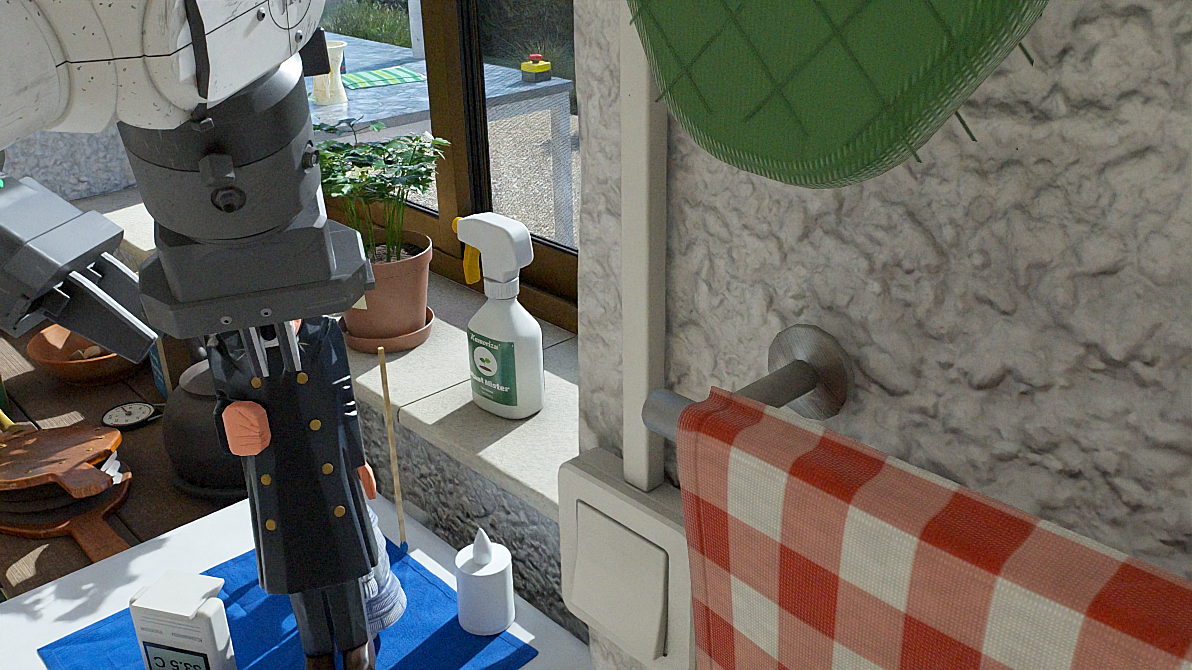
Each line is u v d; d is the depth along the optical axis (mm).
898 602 264
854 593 275
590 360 449
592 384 453
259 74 424
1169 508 279
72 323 613
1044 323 289
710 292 381
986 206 291
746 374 381
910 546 257
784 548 290
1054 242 280
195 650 753
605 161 402
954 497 262
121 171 1799
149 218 1649
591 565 447
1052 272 283
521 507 984
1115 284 271
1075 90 264
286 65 477
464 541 1094
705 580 324
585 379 455
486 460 962
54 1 350
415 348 1186
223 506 1118
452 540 1113
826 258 338
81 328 614
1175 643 216
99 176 1776
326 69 590
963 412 317
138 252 1520
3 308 576
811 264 343
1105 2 252
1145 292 266
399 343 1169
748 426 299
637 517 416
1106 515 293
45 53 351
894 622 267
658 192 371
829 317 344
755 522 296
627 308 394
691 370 402
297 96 480
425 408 1054
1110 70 256
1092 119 263
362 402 1174
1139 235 263
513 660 797
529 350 1001
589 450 454
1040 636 236
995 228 291
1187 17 241
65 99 369
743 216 358
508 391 1010
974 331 306
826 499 274
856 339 339
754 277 363
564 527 458
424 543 938
